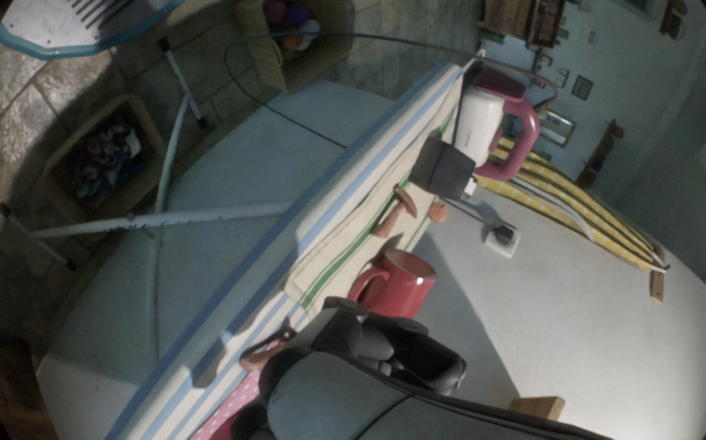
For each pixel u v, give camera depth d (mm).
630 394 384
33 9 143
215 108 947
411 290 347
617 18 1784
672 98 1809
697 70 1178
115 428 121
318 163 847
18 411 217
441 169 311
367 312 114
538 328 534
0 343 303
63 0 196
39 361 484
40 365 479
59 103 428
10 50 195
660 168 2198
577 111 3180
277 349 213
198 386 160
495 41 3085
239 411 236
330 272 265
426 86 290
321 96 1048
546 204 649
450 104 340
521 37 2664
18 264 425
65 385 469
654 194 2254
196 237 740
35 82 325
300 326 268
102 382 499
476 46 3289
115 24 337
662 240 1839
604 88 2613
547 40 2736
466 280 618
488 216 703
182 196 832
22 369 352
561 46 2673
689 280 485
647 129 2424
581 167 3750
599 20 2002
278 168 852
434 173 314
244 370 209
